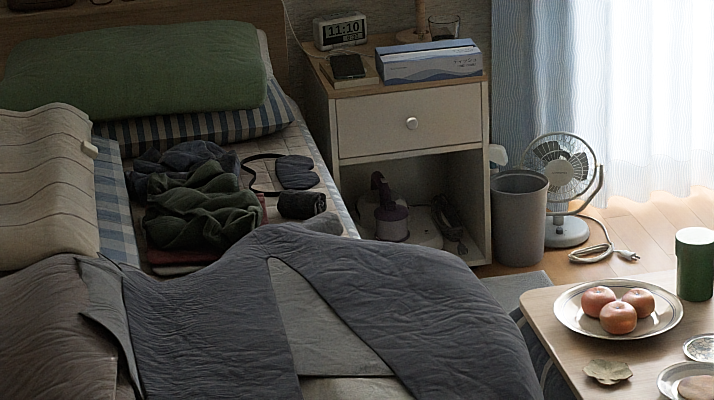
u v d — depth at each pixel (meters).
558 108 4.046
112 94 3.455
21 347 2.319
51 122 3.203
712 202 4.221
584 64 4.073
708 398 2.579
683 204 4.219
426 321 2.478
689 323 2.831
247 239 2.825
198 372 2.364
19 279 2.542
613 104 4.144
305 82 4.007
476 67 3.708
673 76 4.100
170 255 3.024
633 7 4.006
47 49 3.580
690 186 4.209
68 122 3.209
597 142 4.107
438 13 4.096
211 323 2.498
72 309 2.378
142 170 3.383
